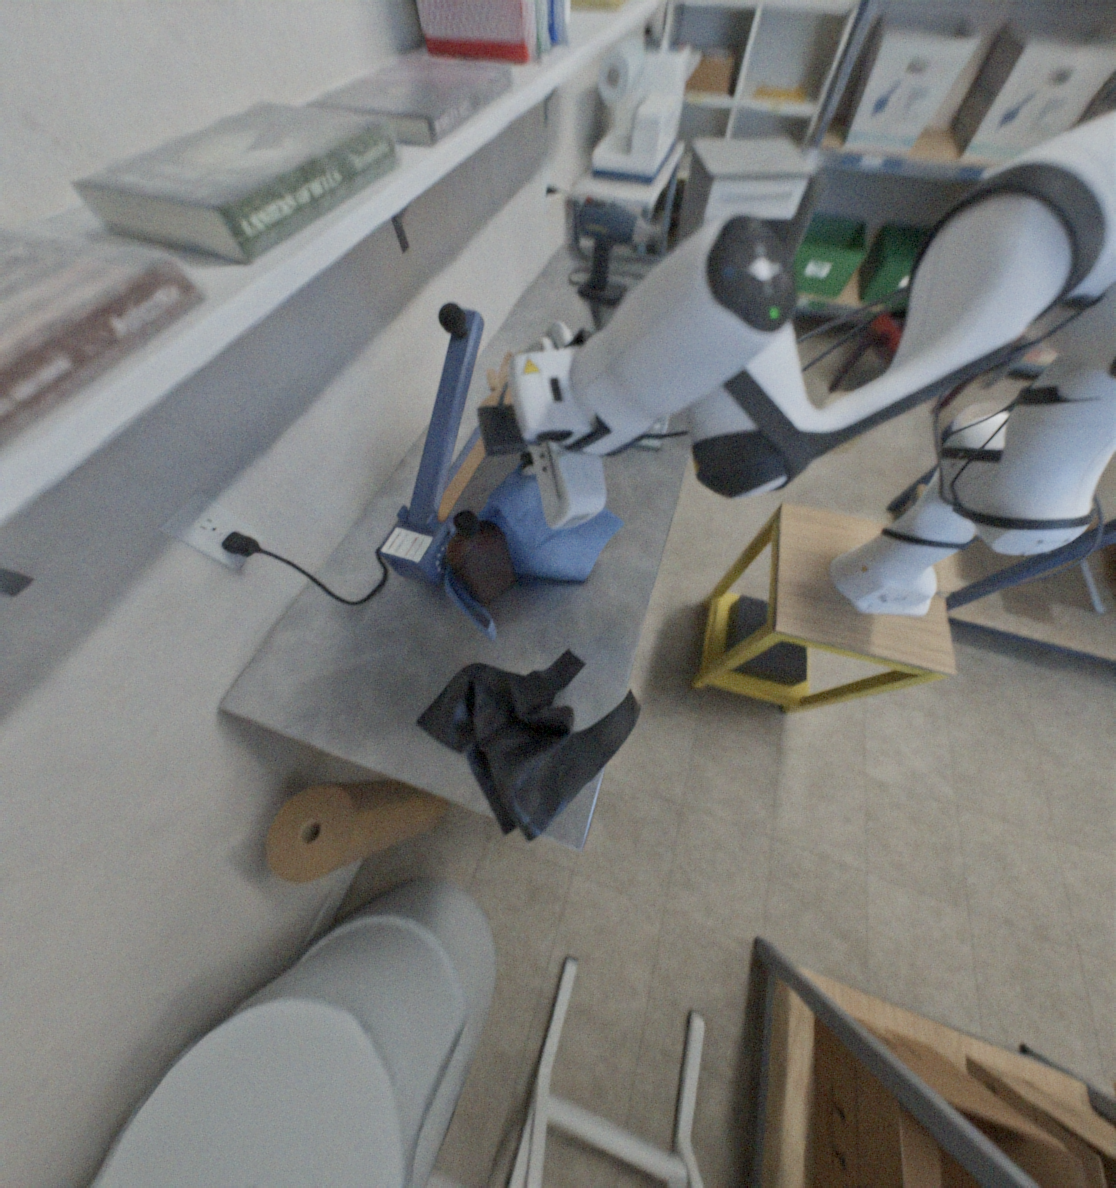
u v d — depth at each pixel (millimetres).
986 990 1055
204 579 522
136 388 225
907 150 1631
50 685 406
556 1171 910
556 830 505
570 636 630
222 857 688
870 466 1958
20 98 294
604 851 1203
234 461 515
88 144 330
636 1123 945
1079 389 419
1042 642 1342
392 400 760
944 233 292
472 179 794
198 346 247
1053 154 245
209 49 382
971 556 1470
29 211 312
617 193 1162
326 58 480
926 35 1605
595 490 390
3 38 281
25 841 424
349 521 745
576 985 1060
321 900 1055
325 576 682
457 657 613
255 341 497
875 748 1341
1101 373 398
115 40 327
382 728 564
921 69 1670
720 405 296
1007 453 513
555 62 550
